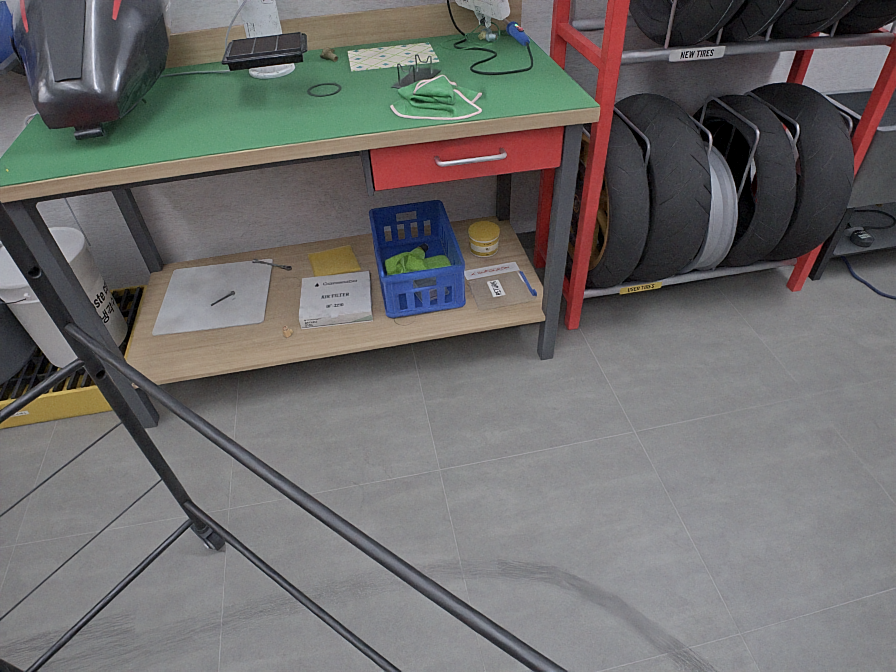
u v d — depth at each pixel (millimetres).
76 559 1484
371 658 1099
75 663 1293
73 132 1351
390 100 1390
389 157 1343
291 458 1699
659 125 1669
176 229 2048
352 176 2047
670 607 1345
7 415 928
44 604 1396
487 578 1418
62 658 1302
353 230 2199
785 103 1784
